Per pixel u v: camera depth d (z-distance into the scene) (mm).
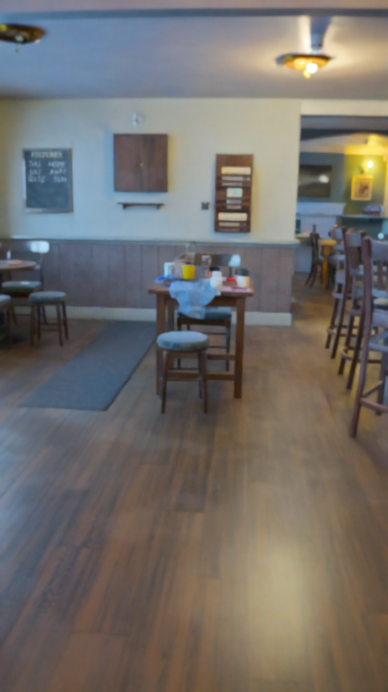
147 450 3105
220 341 5628
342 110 5851
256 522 2410
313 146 11275
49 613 1841
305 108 5878
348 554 2190
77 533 2304
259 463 2969
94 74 4912
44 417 3554
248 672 1616
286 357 5072
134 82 5226
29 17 3076
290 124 5929
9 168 6290
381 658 1670
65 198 6307
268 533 2329
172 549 2209
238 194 6122
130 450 3101
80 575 2039
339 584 2011
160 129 6055
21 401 3832
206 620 1826
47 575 2034
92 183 6250
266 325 6421
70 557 2144
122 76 4982
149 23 3492
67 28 3604
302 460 3011
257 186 6106
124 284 6485
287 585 2004
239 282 3888
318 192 11495
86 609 1865
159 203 6133
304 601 1921
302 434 3357
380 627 1799
